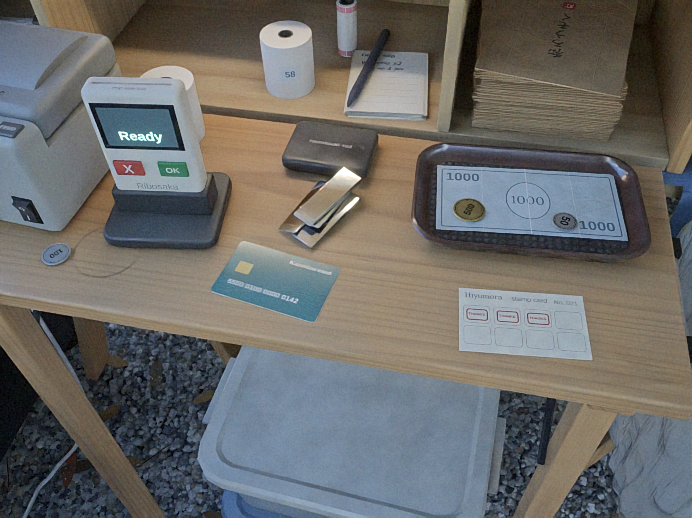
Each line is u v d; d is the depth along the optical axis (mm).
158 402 1233
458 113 640
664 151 600
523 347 459
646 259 510
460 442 801
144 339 1345
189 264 513
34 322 626
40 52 509
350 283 499
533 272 503
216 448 795
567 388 440
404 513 742
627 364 450
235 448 799
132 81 454
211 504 1108
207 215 529
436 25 745
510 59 589
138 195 516
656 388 438
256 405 837
